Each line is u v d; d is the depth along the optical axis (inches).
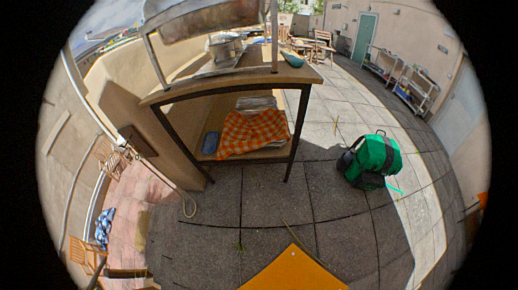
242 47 19.74
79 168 34.18
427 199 23.82
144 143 15.31
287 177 32.20
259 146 23.15
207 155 26.60
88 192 41.50
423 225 19.02
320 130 46.22
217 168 38.32
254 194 33.32
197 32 8.07
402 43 47.10
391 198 28.36
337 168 33.84
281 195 32.85
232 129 26.92
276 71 11.58
